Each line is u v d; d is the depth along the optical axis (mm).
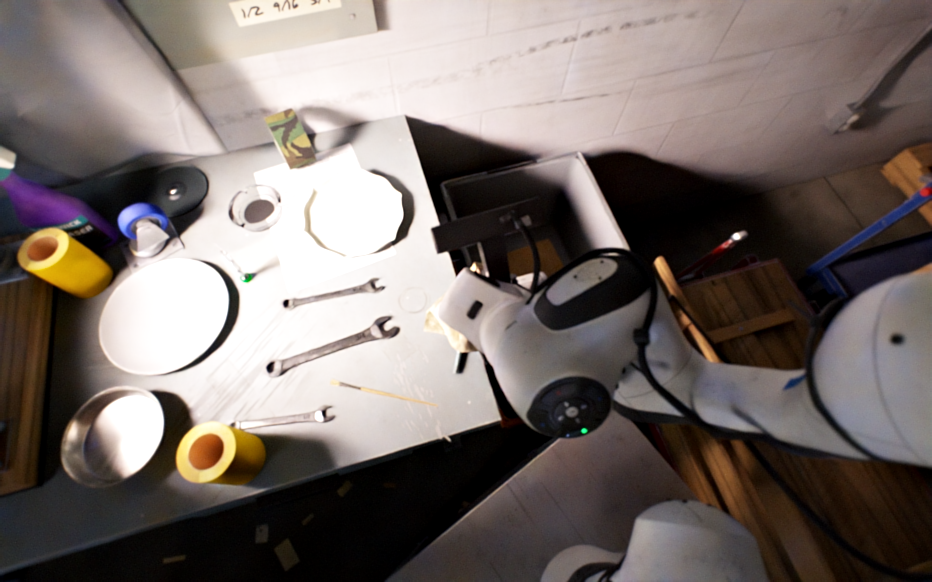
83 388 803
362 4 808
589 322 411
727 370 428
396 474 1545
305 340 842
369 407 793
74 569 1425
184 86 865
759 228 1959
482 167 1329
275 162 1011
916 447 250
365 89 984
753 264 1623
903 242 1704
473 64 1006
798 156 1833
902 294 258
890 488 1322
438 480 1539
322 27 824
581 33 1014
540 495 726
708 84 1288
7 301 814
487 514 714
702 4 1038
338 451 763
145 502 729
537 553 693
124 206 960
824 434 311
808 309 1553
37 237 795
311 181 989
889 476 1335
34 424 753
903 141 1988
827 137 1761
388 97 1019
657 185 1716
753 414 379
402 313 865
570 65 1086
